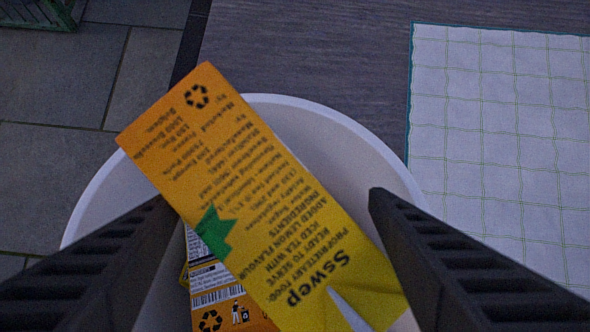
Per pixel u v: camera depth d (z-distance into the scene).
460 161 0.530
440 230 0.124
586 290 0.475
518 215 0.505
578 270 0.482
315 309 0.137
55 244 1.247
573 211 0.506
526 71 0.572
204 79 0.142
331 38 0.596
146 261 0.116
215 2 0.621
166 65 1.449
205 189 0.140
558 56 0.579
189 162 0.140
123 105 1.400
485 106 0.555
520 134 0.541
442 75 0.572
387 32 0.598
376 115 0.554
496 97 0.559
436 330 0.096
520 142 0.537
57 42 1.489
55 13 1.382
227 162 0.140
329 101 0.563
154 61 1.455
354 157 0.273
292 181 0.140
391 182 0.252
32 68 1.455
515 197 0.513
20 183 1.313
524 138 0.539
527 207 0.508
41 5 1.536
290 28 0.603
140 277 0.111
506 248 0.492
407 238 0.118
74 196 1.296
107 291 0.091
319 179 0.347
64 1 1.540
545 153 0.531
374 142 0.244
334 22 0.605
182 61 0.591
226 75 0.579
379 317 0.133
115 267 0.099
